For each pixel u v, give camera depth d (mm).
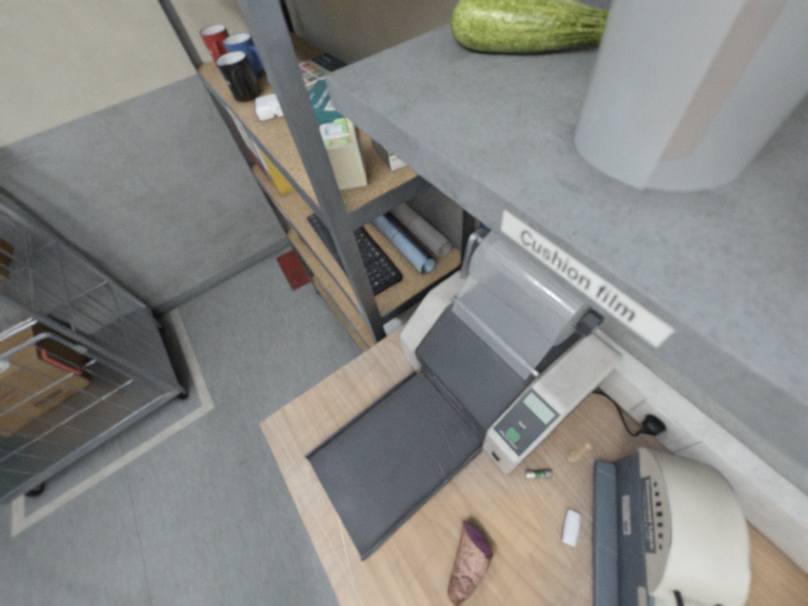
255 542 1478
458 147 315
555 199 265
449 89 376
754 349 186
